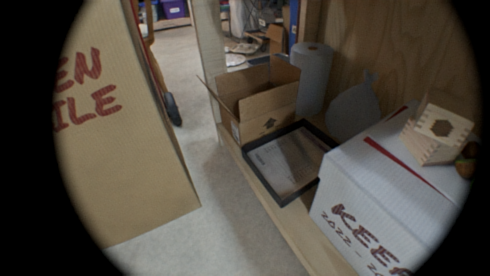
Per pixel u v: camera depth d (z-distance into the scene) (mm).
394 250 276
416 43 557
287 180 606
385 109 735
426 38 525
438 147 292
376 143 382
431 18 491
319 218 478
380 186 307
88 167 382
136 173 467
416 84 601
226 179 801
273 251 581
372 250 334
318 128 755
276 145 728
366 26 686
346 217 377
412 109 471
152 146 455
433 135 298
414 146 342
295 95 721
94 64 300
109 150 395
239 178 805
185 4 3383
